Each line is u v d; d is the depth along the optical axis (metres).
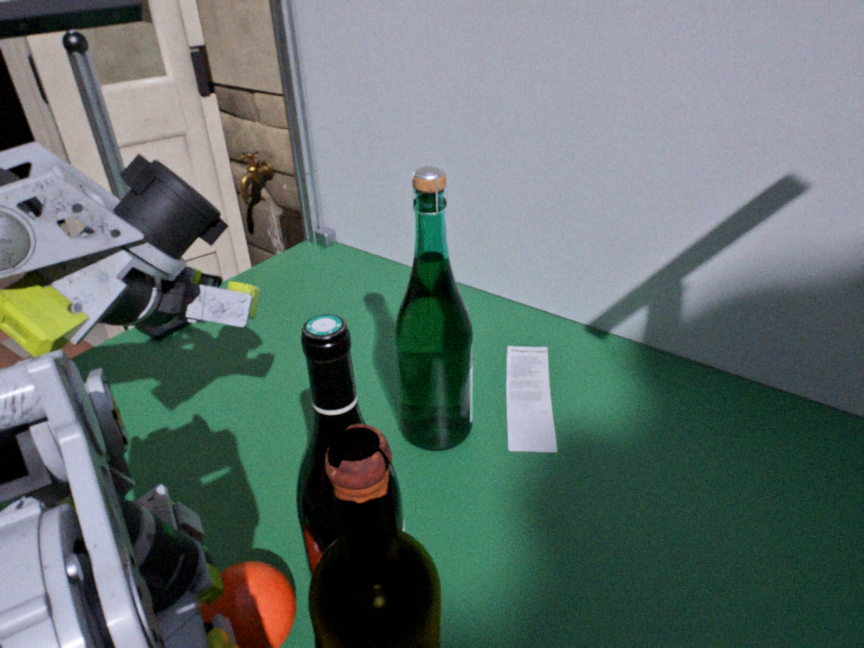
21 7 0.684
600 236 0.846
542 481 0.677
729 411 0.761
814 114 0.636
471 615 0.550
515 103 0.832
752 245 0.732
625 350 0.872
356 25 0.931
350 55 0.963
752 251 0.735
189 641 0.407
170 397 0.815
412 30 0.876
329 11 0.949
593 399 0.787
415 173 0.573
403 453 0.718
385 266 1.101
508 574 0.583
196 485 0.686
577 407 0.775
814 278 0.707
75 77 0.755
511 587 0.572
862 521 0.621
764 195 0.699
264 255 2.285
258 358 0.882
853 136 0.625
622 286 0.861
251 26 1.783
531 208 0.892
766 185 0.693
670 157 0.742
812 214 0.679
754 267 0.742
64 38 0.726
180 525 0.486
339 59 0.980
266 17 1.733
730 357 0.813
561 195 0.854
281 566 0.597
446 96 0.892
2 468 0.319
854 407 0.746
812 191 0.669
